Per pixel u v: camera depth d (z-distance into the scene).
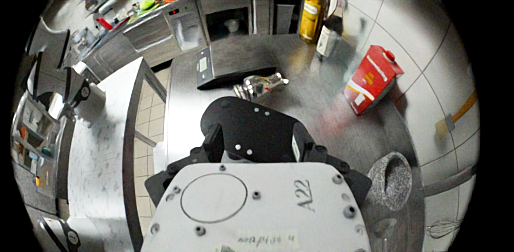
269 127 0.184
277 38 0.502
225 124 0.189
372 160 0.288
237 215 0.050
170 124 0.371
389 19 0.172
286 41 0.491
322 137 0.327
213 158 0.122
